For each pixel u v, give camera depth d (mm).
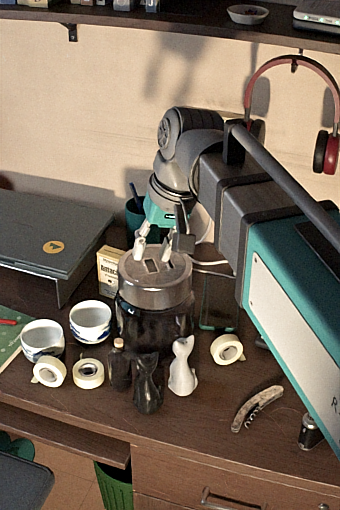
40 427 1180
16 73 1428
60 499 1779
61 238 1320
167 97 1337
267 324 564
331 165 1075
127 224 1422
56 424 1187
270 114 1279
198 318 1271
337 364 453
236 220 621
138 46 1297
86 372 1150
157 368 1160
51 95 1428
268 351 1195
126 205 1426
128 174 1469
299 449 1008
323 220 526
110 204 1530
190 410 1079
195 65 1278
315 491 971
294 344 516
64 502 1771
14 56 1406
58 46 1357
